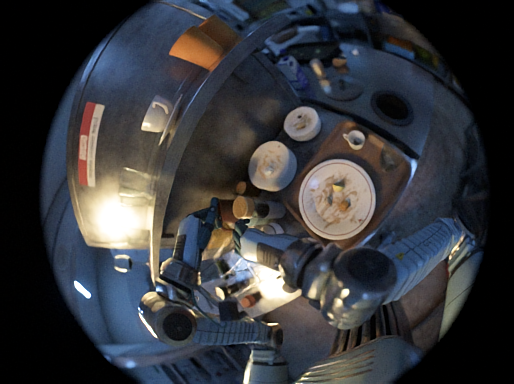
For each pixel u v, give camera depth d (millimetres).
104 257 1508
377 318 155
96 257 1213
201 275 2595
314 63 389
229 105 392
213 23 88
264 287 548
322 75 450
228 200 594
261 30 97
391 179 289
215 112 382
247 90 384
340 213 382
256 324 202
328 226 394
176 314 84
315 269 100
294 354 972
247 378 94
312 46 513
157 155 338
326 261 102
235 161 586
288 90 462
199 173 508
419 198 622
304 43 524
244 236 179
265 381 82
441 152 388
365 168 350
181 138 177
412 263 58
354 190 361
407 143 253
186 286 122
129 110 182
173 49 88
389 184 293
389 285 50
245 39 105
